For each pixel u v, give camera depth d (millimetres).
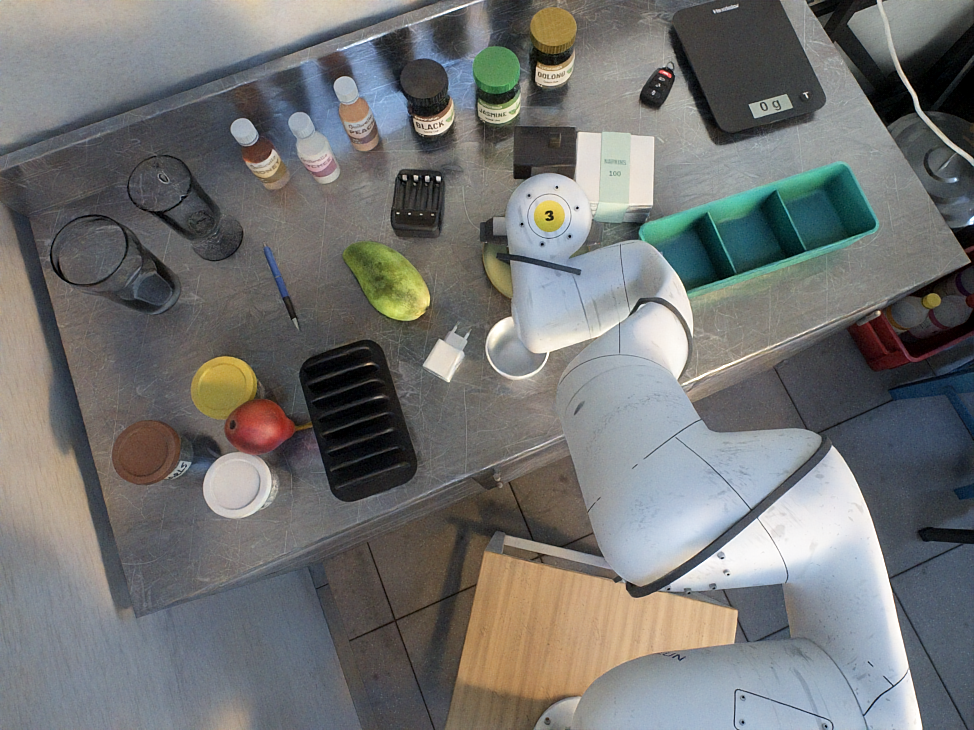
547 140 641
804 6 946
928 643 1531
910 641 1532
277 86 828
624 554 309
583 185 816
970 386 1426
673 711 284
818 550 307
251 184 879
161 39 742
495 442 795
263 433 705
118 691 715
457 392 810
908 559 1576
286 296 831
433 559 1577
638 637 793
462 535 1590
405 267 792
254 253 855
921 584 1562
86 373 817
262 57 824
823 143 893
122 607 779
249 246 857
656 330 431
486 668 785
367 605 1552
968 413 1459
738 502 301
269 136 896
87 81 754
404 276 783
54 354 852
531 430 799
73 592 708
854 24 1376
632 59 925
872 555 303
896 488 1616
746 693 291
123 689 724
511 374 798
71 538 740
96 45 716
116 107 805
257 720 983
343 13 811
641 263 513
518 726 770
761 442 327
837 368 1689
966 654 1525
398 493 781
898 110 1807
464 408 805
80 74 742
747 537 300
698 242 855
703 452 318
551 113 904
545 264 515
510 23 893
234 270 849
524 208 509
